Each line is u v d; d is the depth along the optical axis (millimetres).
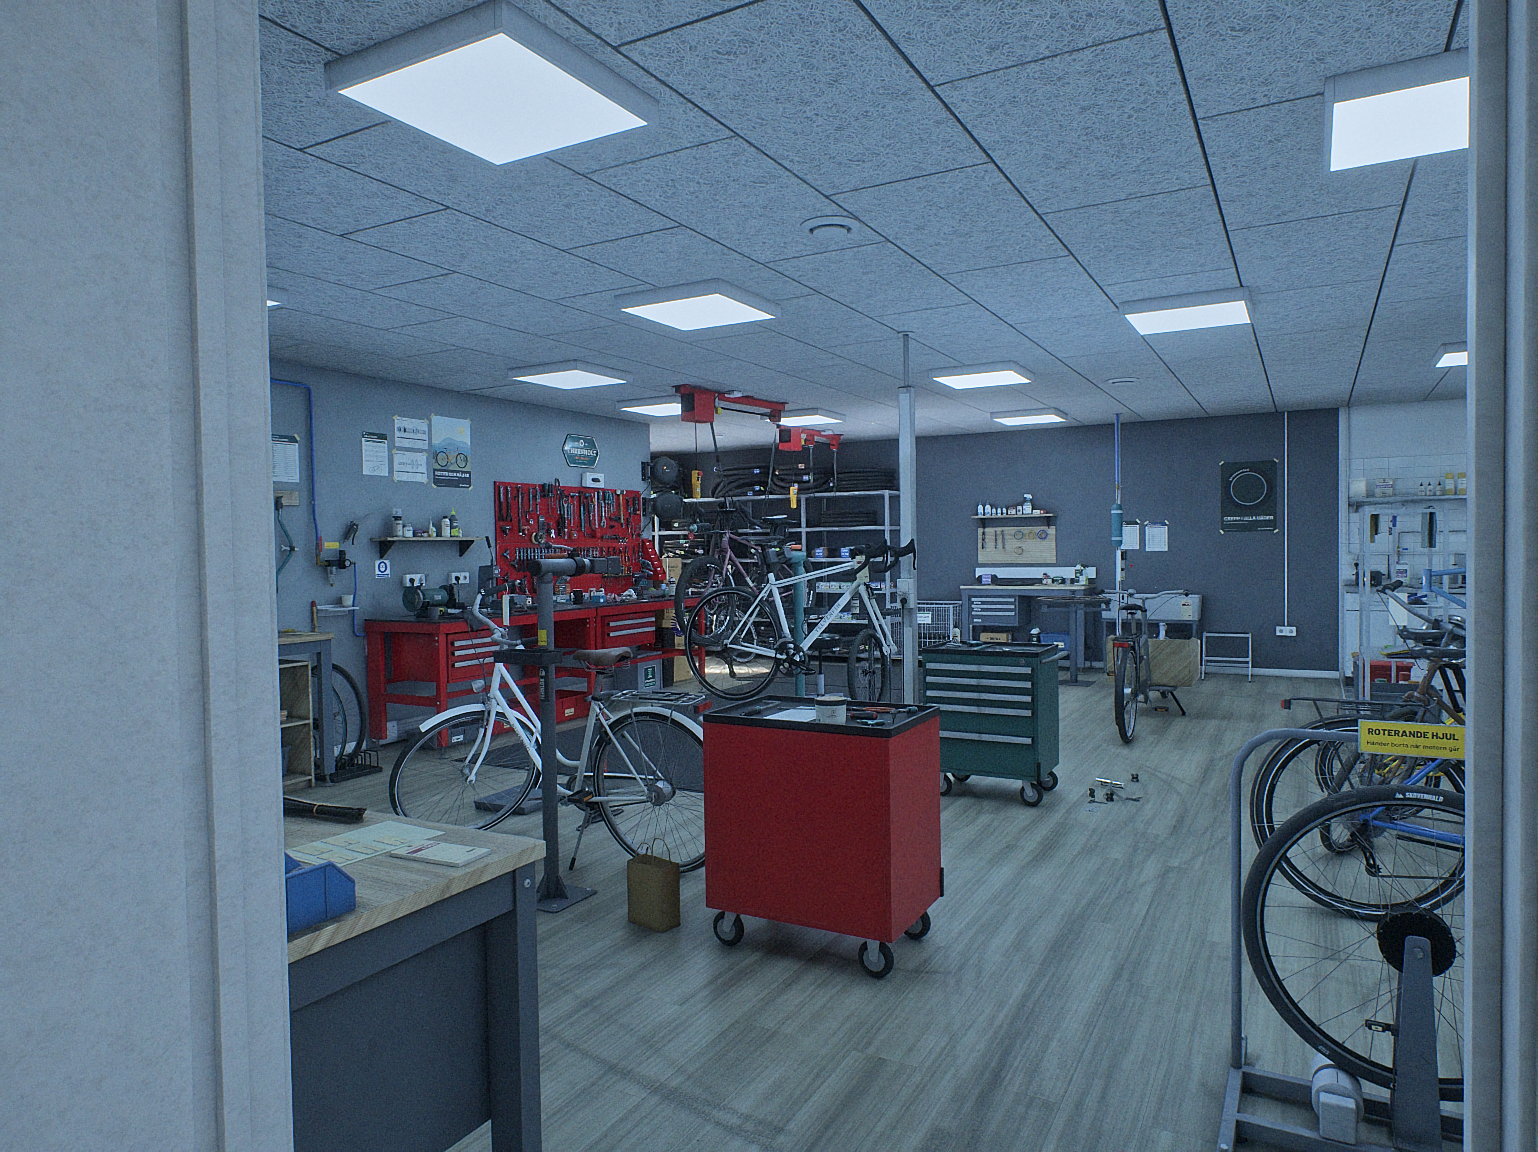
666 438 11113
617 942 3416
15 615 800
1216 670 9949
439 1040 1516
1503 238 464
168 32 951
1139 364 6891
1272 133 2982
